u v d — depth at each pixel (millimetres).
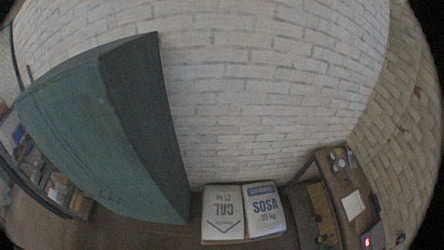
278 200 1242
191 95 813
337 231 931
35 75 538
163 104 727
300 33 550
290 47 610
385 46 400
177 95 812
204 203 1286
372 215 467
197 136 1038
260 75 728
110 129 360
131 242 1138
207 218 1150
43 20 284
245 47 635
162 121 713
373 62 539
